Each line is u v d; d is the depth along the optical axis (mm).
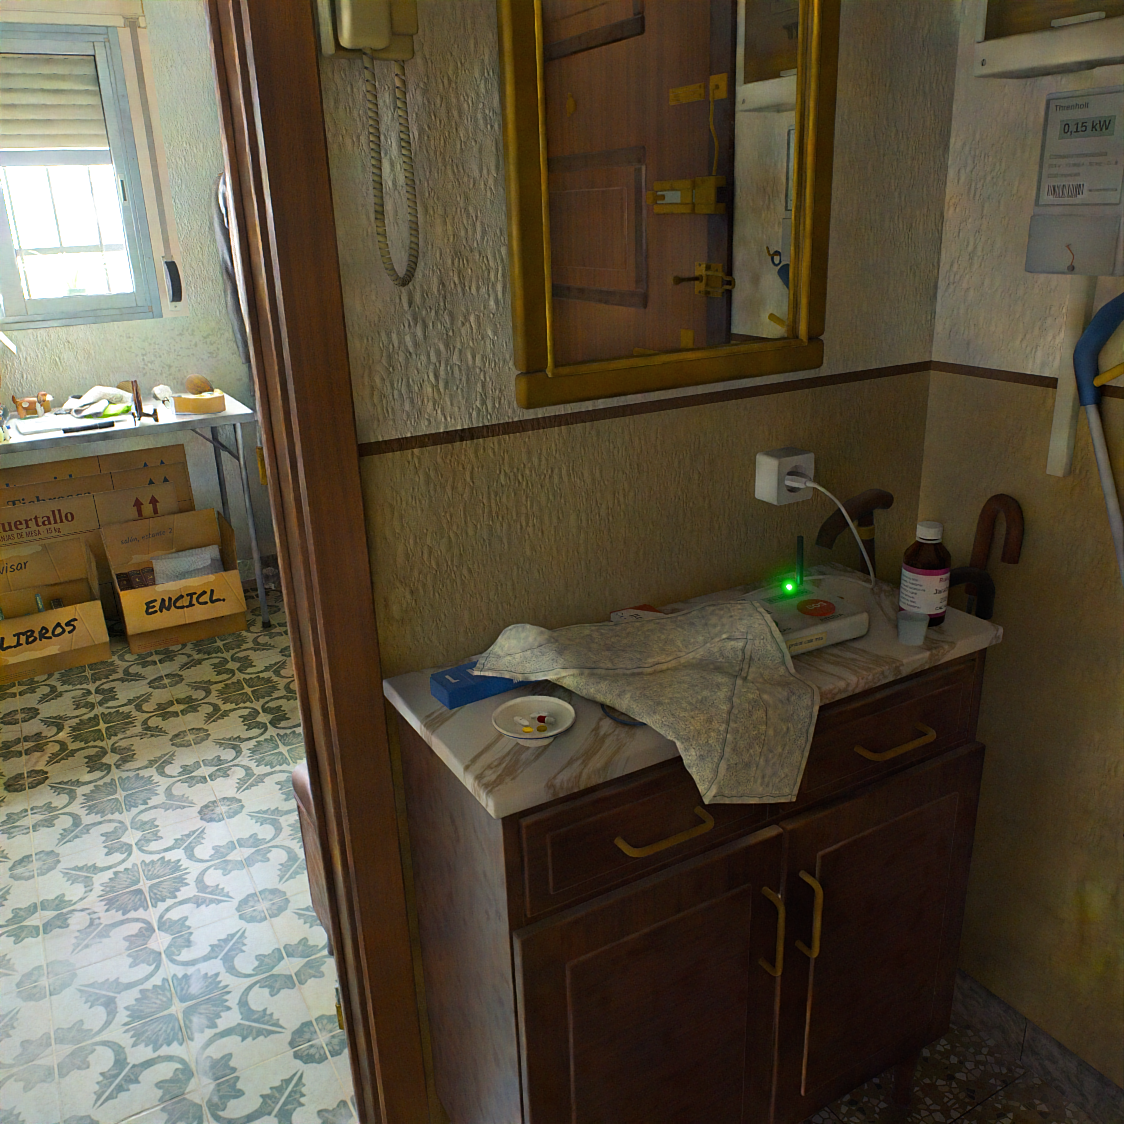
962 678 1221
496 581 1196
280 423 1021
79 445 3385
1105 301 1218
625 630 1188
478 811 975
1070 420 1272
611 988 1029
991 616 1383
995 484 1411
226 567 3466
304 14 907
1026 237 1294
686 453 1286
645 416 1238
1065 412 1275
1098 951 1409
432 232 1038
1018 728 1457
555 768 947
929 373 1471
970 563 1440
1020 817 1485
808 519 1429
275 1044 1651
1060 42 1114
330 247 977
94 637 3058
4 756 2586
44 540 3346
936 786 1230
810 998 1214
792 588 1265
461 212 1048
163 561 3292
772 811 1117
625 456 1239
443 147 1019
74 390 3330
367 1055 1297
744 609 1192
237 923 1941
